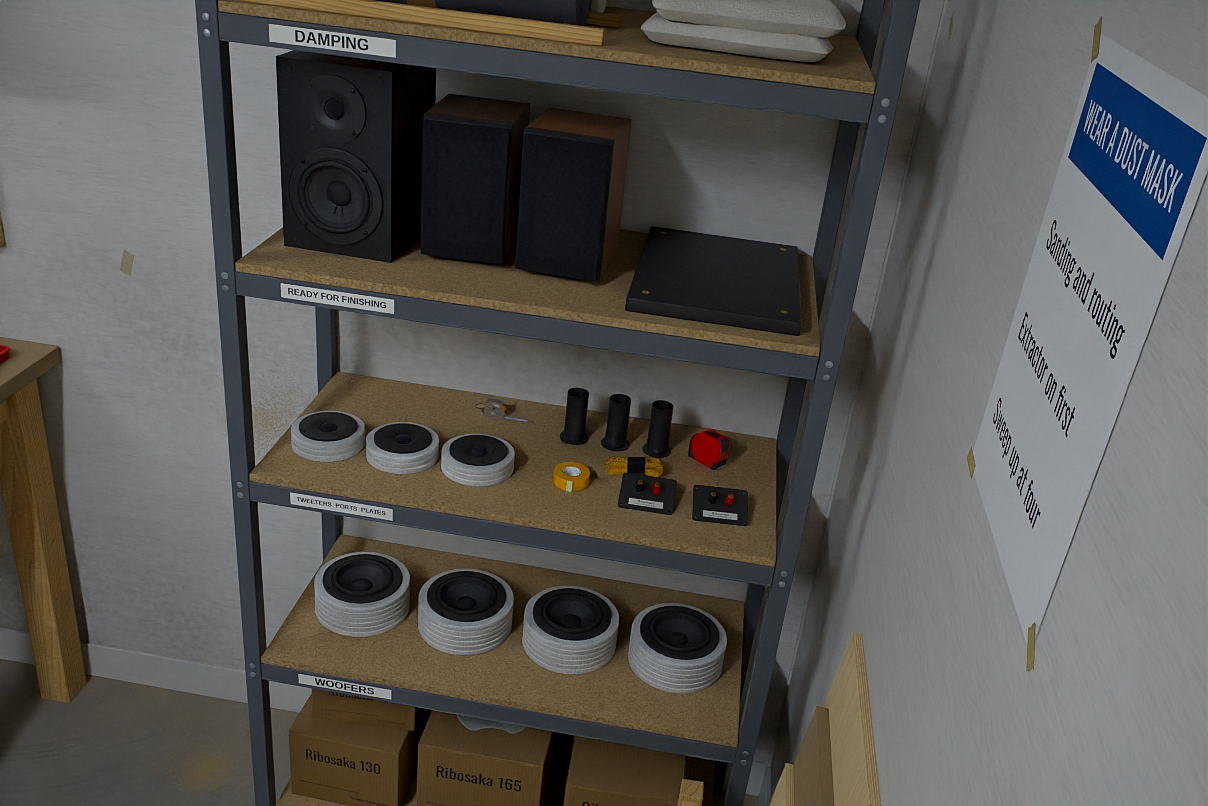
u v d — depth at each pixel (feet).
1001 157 3.817
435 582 6.646
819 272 5.980
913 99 5.599
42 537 7.376
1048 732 2.545
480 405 6.587
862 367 6.309
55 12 6.049
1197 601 1.931
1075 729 2.388
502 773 6.609
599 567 7.225
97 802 7.294
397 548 7.302
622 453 6.235
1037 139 3.399
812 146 5.780
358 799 6.890
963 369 3.895
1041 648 2.675
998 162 3.849
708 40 4.533
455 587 6.656
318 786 6.906
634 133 5.886
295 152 5.144
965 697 3.254
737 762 6.075
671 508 5.723
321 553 7.513
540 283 5.260
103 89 6.212
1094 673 2.332
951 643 3.499
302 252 5.321
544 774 6.690
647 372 6.524
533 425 6.429
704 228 6.070
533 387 6.683
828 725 5.047
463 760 6.607
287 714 8.166
